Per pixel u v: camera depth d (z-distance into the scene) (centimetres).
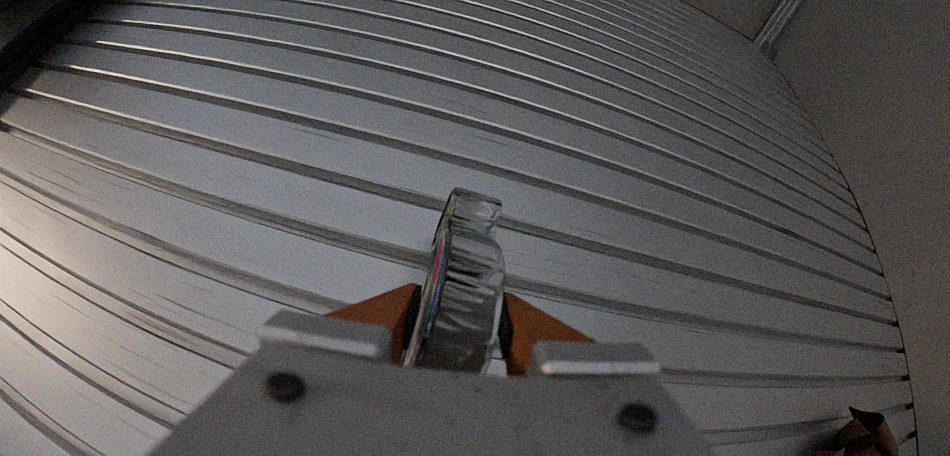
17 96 22.1
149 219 19.0
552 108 30.5
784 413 17.4
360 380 5.5
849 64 38.7
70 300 15.2
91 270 16.5
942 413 12.2
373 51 30.9
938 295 18.6
